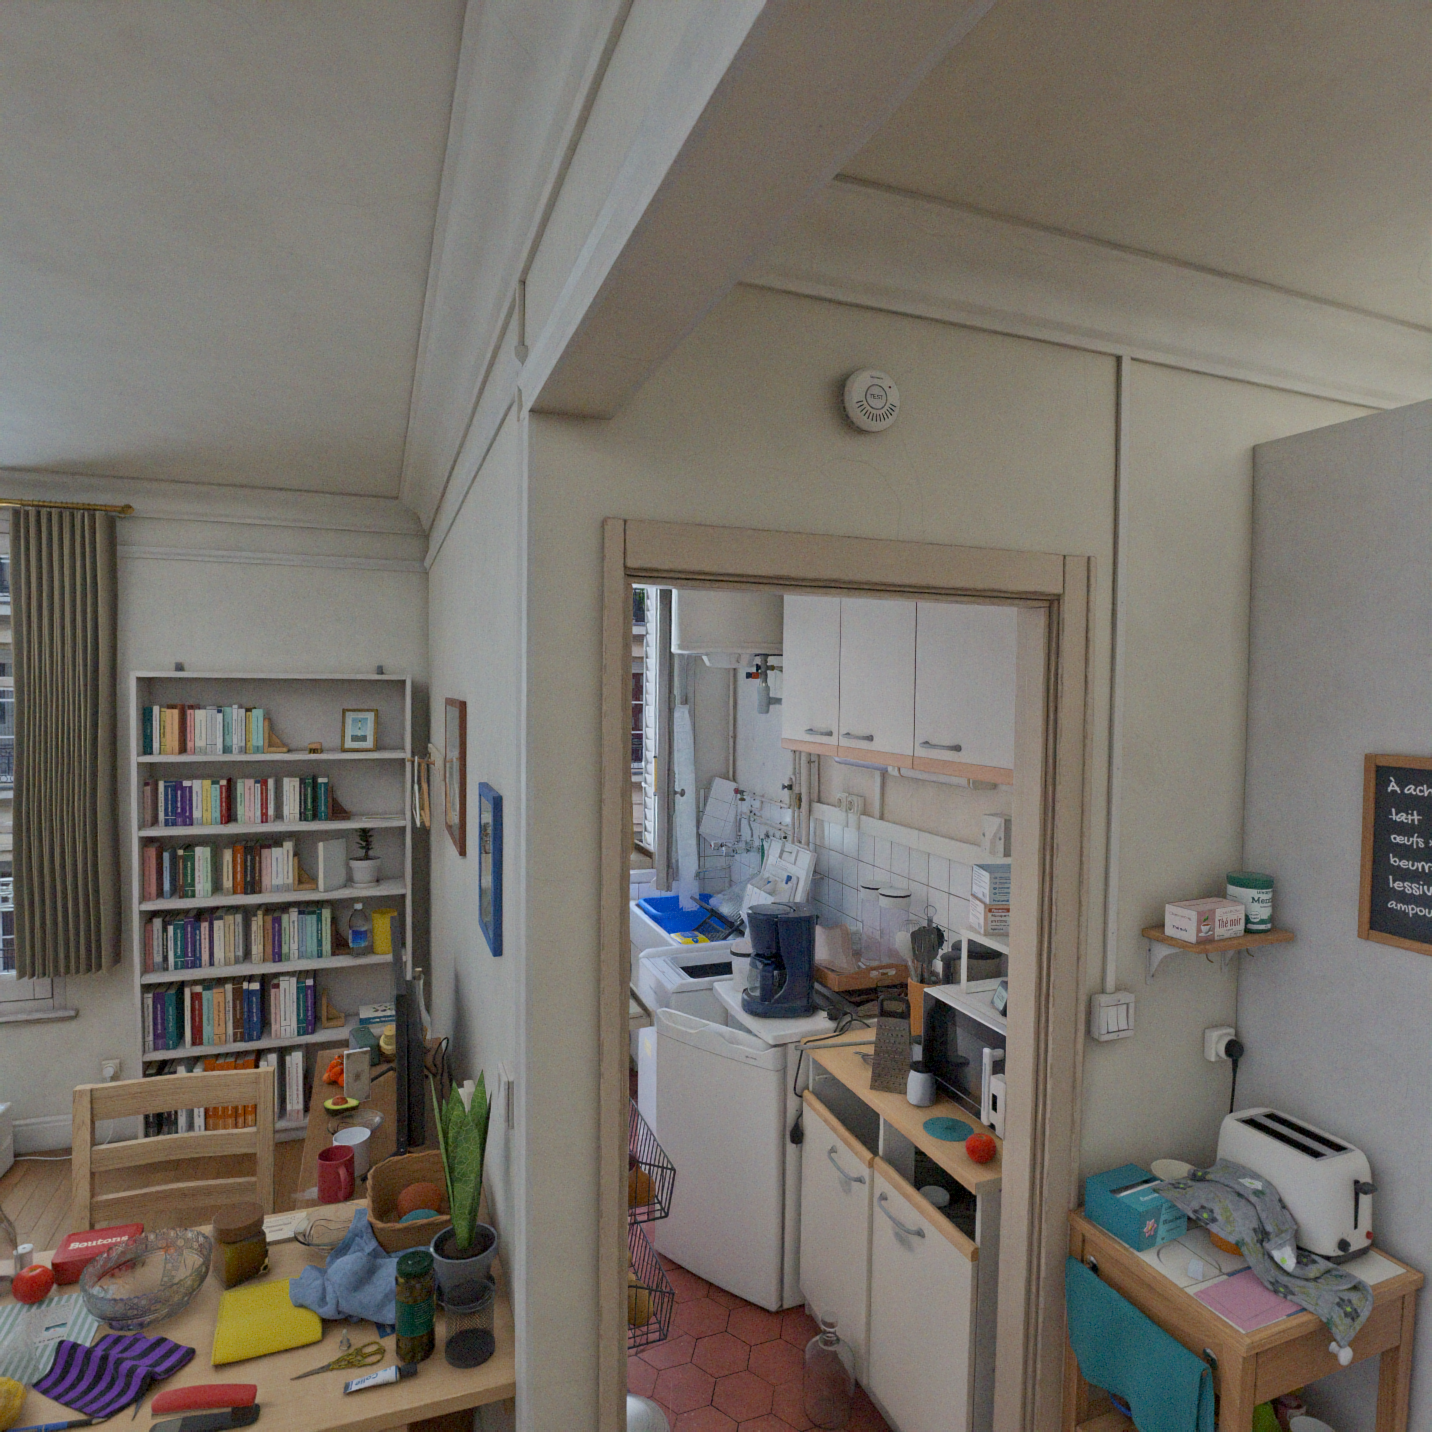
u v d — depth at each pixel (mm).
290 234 1512
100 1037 3484
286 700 3663
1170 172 1296
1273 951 1786
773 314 1430
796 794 3610
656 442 1368
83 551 3300
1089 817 1673
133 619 3479
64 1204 3063
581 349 1055
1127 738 1729
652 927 3805
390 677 3600
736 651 3484
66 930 3309
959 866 2691
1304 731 1727
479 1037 2017
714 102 600
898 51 547
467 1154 1549
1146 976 1766
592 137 969
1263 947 1807
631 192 782
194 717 3440
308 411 2520
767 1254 2592
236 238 1525
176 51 1061
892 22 523
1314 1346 1410
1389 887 1564
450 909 2775
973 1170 1874
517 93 1078
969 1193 2361
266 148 1263
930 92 1131
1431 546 1511
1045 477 1636
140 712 3343
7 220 1457
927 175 1319
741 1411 2238
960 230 1432
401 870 3849
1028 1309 1706
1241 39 1021
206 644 3574
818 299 1458
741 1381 2338
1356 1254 1532
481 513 1964
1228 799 1834
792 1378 2350
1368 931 1595
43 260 1601
